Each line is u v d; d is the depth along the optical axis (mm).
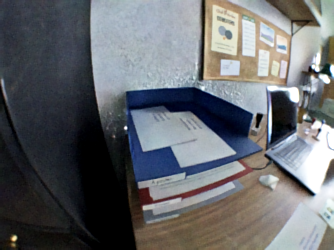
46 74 137
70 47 213
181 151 235
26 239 121
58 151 160
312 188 208
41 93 128
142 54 453
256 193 265
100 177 359
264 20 492
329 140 390
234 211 233
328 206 146
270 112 361
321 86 1097
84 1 243
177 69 514
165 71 504
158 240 188
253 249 146
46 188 113
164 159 219
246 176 322
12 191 78
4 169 68
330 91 1008
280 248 125
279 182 279
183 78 537
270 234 162
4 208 80
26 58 90
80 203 188
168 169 198
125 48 426
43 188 105
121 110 518
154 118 361
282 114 393
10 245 79
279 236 149
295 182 262
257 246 149
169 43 461
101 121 511
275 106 369
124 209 629
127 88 490
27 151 92
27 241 125
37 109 119
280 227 167
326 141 412
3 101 64
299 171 277
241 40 513
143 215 234
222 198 267
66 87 208
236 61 551
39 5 83
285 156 349
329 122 808
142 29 413
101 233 227
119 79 467
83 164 252
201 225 214
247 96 680
